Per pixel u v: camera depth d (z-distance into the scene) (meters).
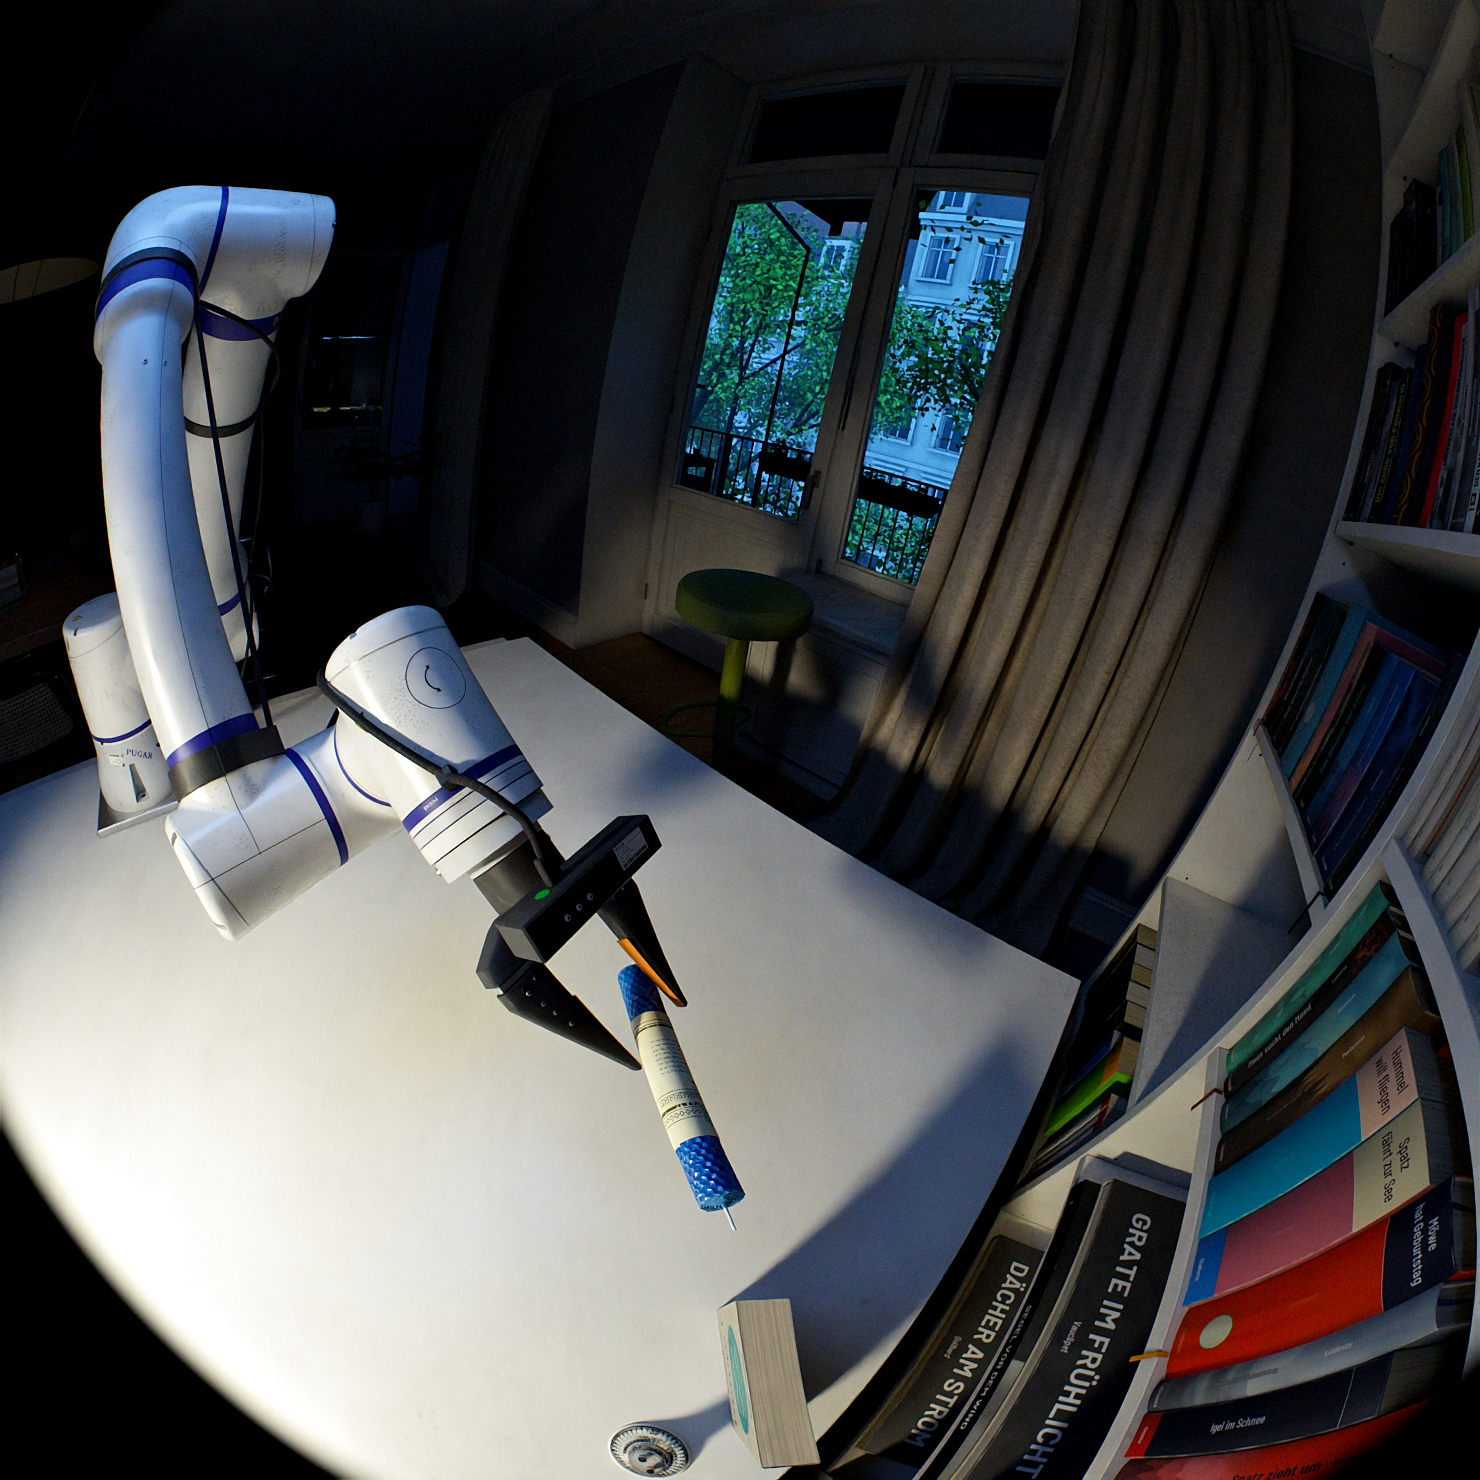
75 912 0.214
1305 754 0.515
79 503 1.227
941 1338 0.368
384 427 3.673
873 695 1.901
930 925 0.741
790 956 0.649
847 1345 0.239
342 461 2.417
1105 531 1.224
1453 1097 0.117
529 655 1.163
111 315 0.126
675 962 0.600
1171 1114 0.410
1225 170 0.814
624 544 2.759
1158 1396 0.092
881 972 0.652
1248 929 0.743
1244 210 0.829
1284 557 1.181
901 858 1.675
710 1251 0.308
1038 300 1.175
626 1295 0.249
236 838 0.226
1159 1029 0.558
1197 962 0.670
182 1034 0.235
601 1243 0.288
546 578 2.771
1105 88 0.858
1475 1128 0.074
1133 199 0.945
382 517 2.682
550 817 0.758
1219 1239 0.188
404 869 0.583
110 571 0.794
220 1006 0.295
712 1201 0.229
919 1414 0.252
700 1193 0.232
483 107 2.233
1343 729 0.439
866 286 1.964
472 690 0.332
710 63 1.675
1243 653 1.295
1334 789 0.410
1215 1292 0.147
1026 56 1.311
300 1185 0.199
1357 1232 0.097
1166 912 0.769
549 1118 0.384
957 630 1.461
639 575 2.936
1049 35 1.133
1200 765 1.418
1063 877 1.548
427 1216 0.245
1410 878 0.233
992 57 1.381
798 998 0.594
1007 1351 0.242
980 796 1.608
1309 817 0.445
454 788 0.292
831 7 1.242
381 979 0.439
